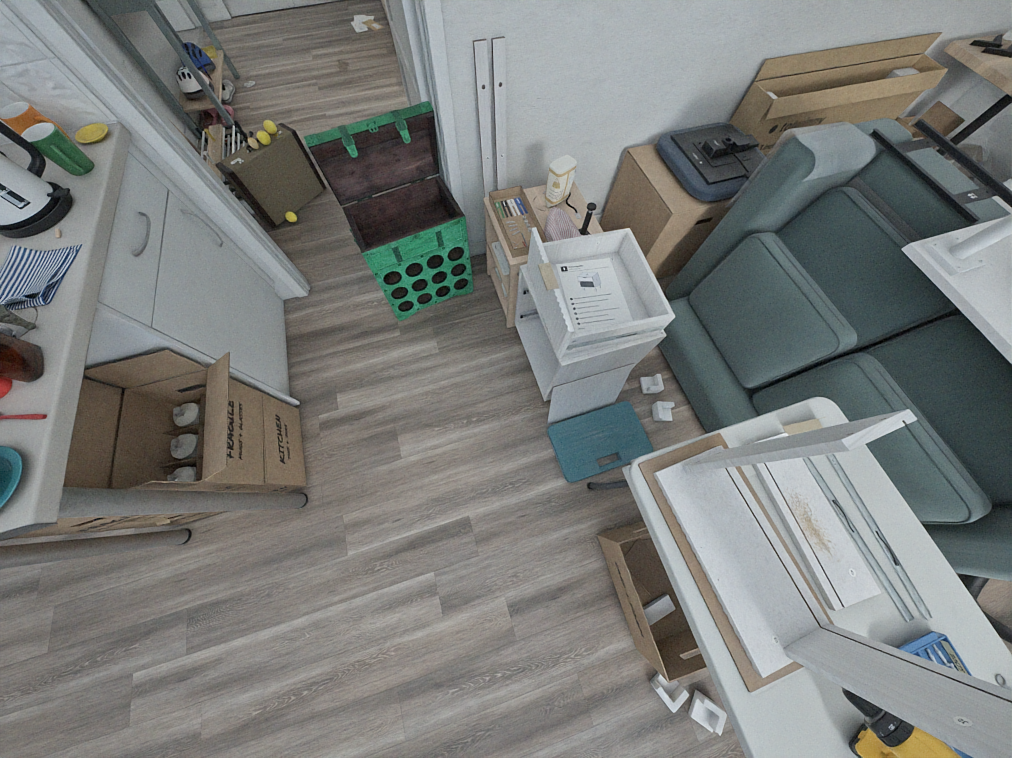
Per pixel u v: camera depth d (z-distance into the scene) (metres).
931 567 0.656
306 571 1.287
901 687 0.435
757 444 0.599
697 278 1.523
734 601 0.614
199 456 1.065
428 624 1.223
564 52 1.121
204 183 1.141
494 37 1.027
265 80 2.571
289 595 1.255
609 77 1.239
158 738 1.091
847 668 0.496
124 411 0.994
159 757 1.073
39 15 0.721
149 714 1.115
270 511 1.369
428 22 0.940
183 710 1.120
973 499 0.828
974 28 1.497
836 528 0.670
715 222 1.509
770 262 1.146
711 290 1.391
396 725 1.112
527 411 1.542
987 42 1.419
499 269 1.542
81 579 1.268
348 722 1.114
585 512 1.376
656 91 1.342
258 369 1.301
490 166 1.367
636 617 1.109
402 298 1.574
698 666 0.994
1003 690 0.381
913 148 0.976
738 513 0.674
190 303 1.041
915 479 0.902
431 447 1.475
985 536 0.823
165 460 1.083
